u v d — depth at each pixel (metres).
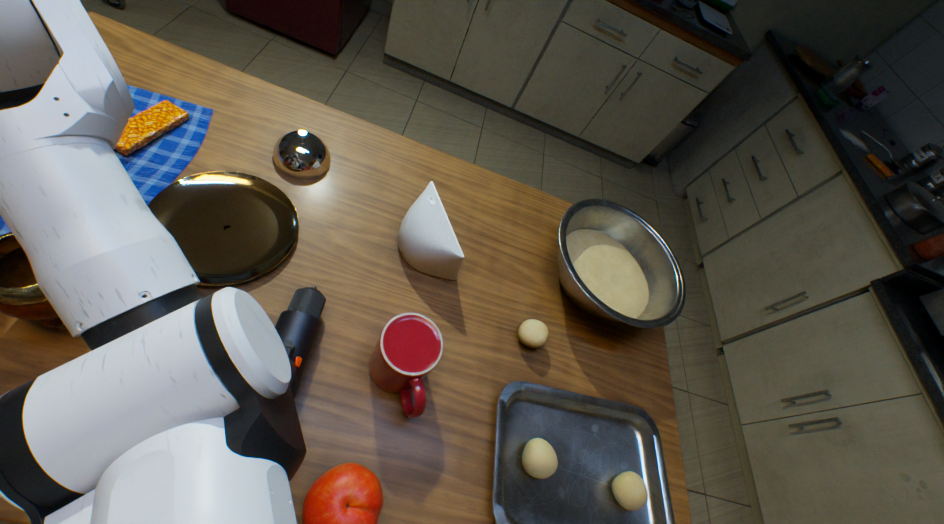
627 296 0.722
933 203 1.397
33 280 0.432
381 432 0.508
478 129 2.253
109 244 0.230
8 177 0.216
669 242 2.309
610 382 0.665
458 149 2.106
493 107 2.374
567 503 0.539
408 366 0.467
